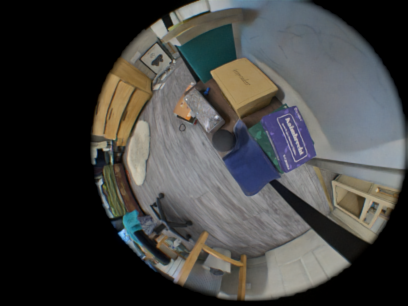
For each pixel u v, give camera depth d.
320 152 0.288
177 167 0.490
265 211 0.480
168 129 0.498
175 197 0.484
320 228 0.052
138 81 0.259
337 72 0.073
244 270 0.238
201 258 0.445
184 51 0.114
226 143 0.201
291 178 0.485
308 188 0.481
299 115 0.199
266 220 0.477
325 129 0.206
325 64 0.082
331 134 0.191
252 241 0.470
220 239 0.471
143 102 0.442
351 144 0.131
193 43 0.106
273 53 0.159
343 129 0.141
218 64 0.248
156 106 0.506
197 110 0.254
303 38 0.064
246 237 0.472
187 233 0.471
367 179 0.080
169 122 0.499
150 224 0.336
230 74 0.197
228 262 0.302
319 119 0.207
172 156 0.492
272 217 0.477
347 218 0.264
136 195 0.481
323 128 0.212
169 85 0.511
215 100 0.296
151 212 0.475
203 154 0.492
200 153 0.492
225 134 0.201
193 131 0.496
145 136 0.460
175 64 0.522
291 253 0.314
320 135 0.242
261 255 0.459
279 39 0.103
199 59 0.177
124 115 0.267
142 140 0.448
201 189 0.486
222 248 0.458
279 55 0.152
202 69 0.226
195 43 0.110
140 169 0.441
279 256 0.335
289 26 0.053
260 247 0.466
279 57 0.159
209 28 0.061
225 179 0.487
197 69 0.211
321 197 0.477
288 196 0.157
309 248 0.269
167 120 0.500
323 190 0.479
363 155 0.098
